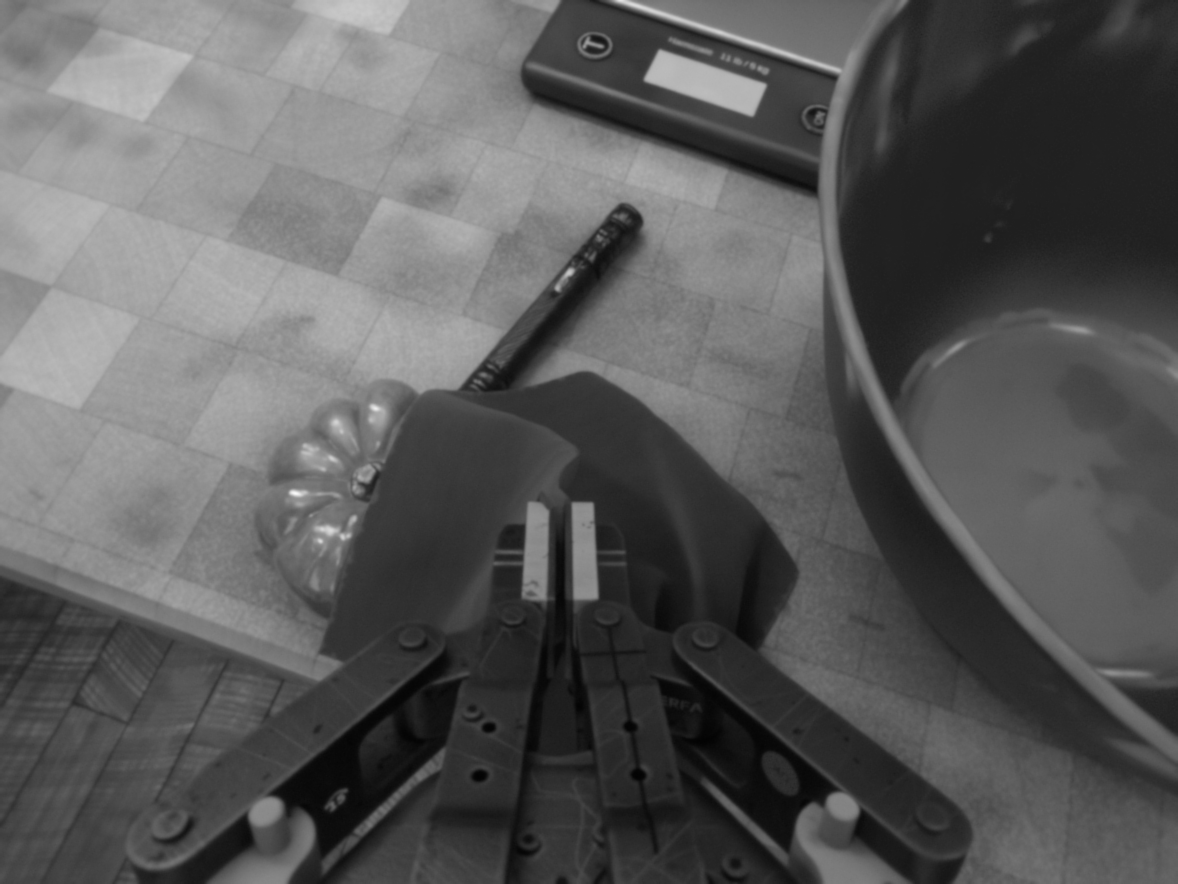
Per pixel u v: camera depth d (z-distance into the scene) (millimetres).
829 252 187
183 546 305
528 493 255
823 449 333
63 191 366
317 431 275
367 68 403
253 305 347
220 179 372
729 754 161
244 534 308
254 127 385
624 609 166
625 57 389
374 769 155
